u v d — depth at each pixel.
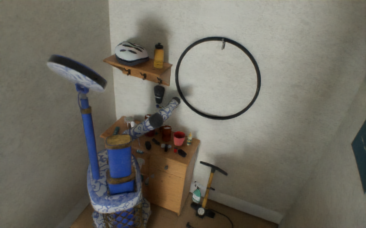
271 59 1.608
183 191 2.137
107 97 2.143
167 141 2.076
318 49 1.478
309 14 1.393
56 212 1.880
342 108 1.613
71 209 2.088
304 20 1.421
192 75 1.865
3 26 1.050
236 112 1.906
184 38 1.733
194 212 2.392
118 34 1.897
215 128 2.058
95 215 1.960
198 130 2.133
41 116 1.480
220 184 2.401
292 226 2.012
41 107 1.459
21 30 1.153
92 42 1.746
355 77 1.480
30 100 1.359
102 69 1.956
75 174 2.012
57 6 1.335
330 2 1.316
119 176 1.417
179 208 2.235
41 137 1.527
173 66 1.880
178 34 1.732
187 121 2.122
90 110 1.243
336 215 1.308
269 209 2.353
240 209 2.467
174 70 1.896
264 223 2.383
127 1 1.730
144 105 2.192
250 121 1.908
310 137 1.808
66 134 1.762
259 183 2.219
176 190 2.111
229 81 1.788
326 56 1.482
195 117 2.068
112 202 1.418
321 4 1.340
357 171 1.234
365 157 1.185
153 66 1.785
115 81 2.158
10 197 1.365
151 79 1.994
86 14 1.597
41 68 1.372
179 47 1.780
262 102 1.789
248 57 1.651
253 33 1.560
